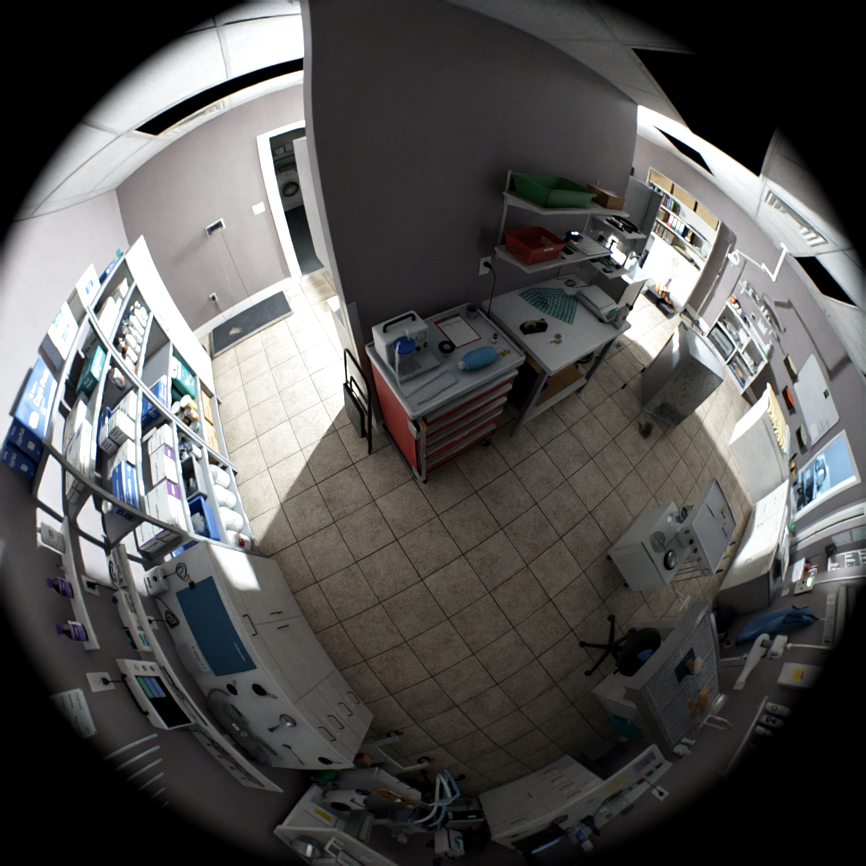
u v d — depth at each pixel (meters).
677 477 2.096
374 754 1.020
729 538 0.940
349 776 0.584
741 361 2.554
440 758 1.105
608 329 1.644
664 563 1.318
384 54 0.217
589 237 1.519
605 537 1.907
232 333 2.764
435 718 1.328
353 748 0.746
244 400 2.422
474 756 1.103
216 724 0.460
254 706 0.673
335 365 2.579
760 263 1.112
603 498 2.045
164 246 1.635
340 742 0.732
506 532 1.955
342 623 1.660
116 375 0.918
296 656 1.137
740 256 1.536
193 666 0.685
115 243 0.855
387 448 2.230
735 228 1.243
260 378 2.529
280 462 2.166
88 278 0.404
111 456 0.813
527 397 1.931
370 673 1.499
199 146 0.879
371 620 1.680
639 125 0.917
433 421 1.404
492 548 1.907
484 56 0.260
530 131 0.764
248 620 0.992
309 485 2.091
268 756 0.470
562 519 1.985
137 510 0.724
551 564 1.842
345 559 1.863
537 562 1.853
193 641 0.780
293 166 3.673
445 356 1.407
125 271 0.891
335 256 0.996
